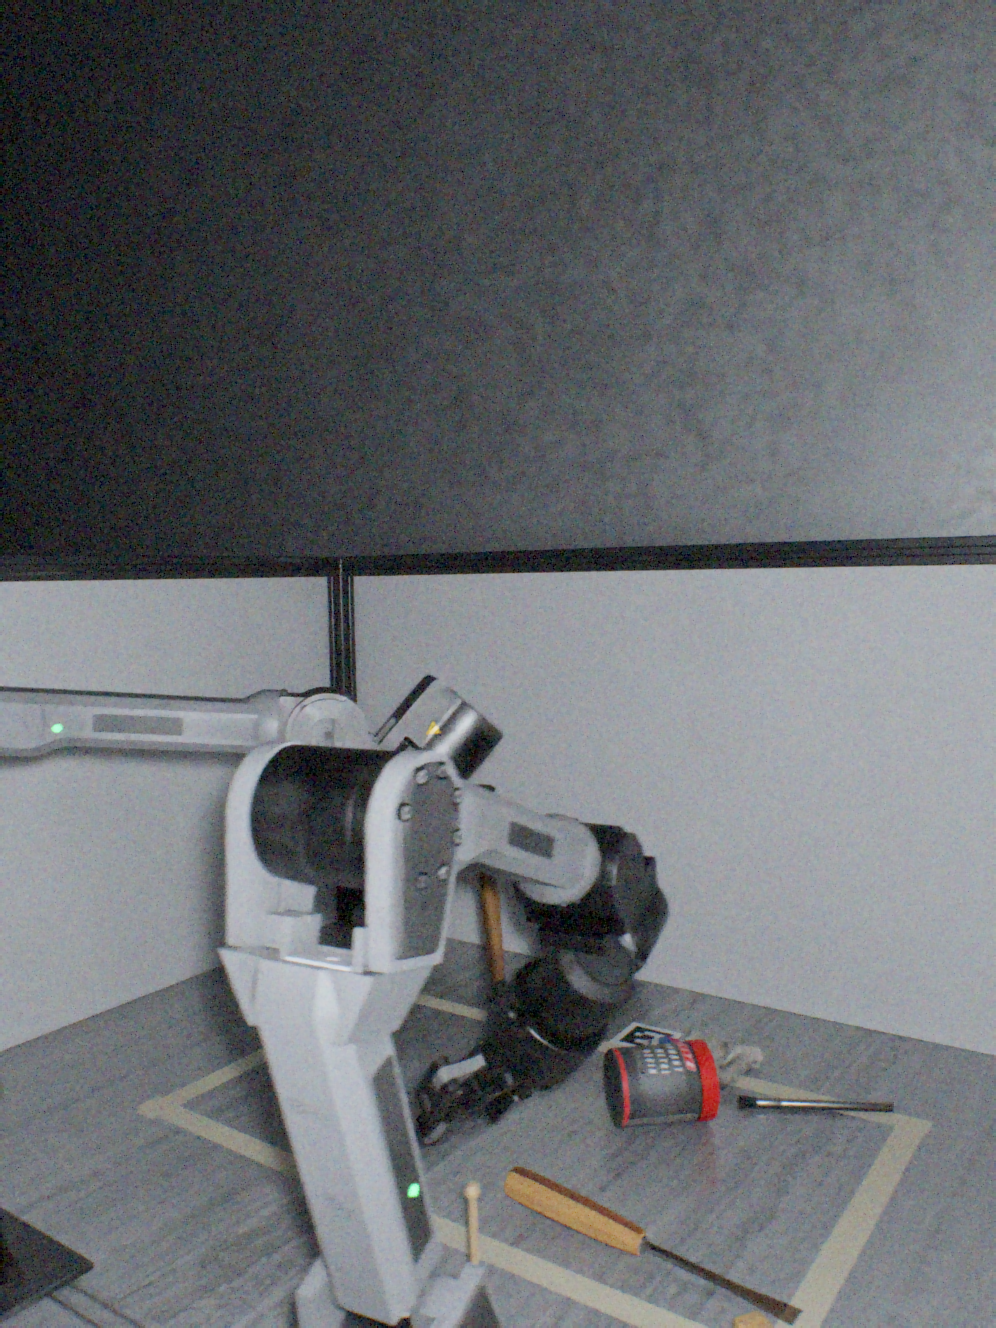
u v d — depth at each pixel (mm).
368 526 1668
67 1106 1084
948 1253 821
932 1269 803
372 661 1634
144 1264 827
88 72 1972
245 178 1764
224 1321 761
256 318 1772
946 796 1171
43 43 2042
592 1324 753
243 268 1781
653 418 1387
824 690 1240
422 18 1543
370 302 1634
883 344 1220
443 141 1538
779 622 1265
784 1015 1284
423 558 1525
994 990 1155
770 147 1275
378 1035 439
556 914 703
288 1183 940
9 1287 756
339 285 1666
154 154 1885
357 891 1672
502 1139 1011
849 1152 973
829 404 1259
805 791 1262
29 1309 774
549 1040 712
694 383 1352
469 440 1550
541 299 1467
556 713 1452
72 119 2007
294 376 1733
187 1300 784
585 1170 954
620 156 1385
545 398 1475
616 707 1399
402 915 420
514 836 553
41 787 1250
